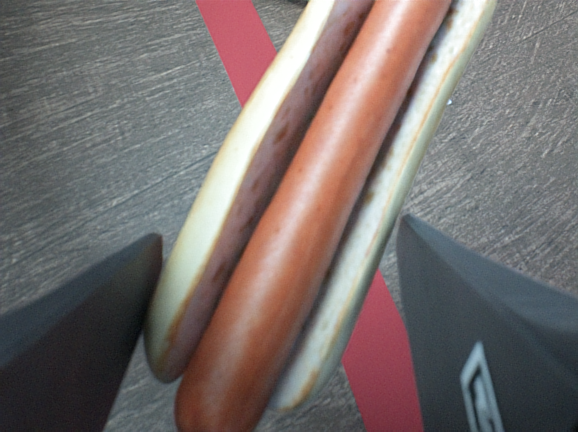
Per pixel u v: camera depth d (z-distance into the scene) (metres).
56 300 0.080
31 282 0.279
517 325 0.069
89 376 0.089
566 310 0.071
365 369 0.279
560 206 0.349
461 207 0.336
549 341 0.063
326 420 0.266
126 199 0.306
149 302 0.116
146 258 0.110
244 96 0.354
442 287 0.097
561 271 0.326
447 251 0.099
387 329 0.291
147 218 0.302
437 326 0.100
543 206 0.347
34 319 0.074
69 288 0.085
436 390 0.099
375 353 0.284
